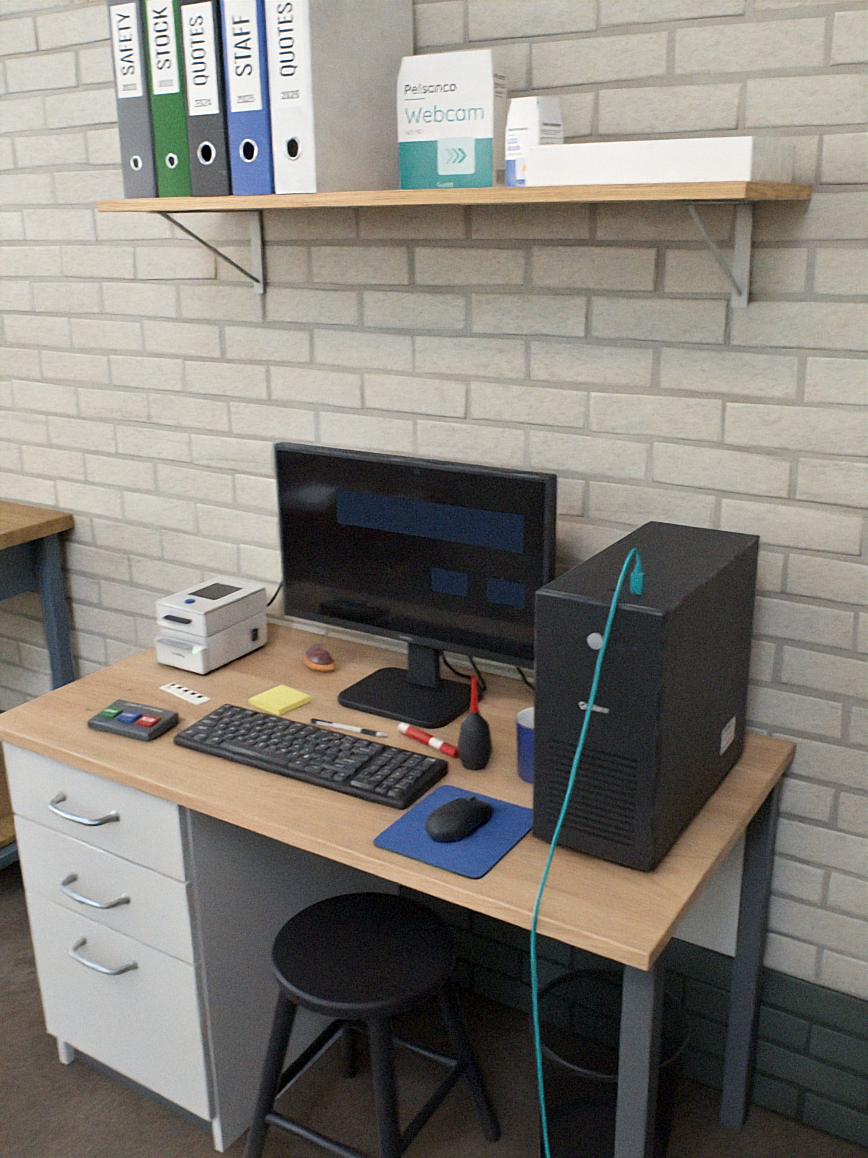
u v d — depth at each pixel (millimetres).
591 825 1427
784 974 1893
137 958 1855
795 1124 1954
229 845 1802
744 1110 1929
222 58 1637
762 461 1668
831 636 1686
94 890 1869
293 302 2060
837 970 1833
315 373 2078
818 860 1798
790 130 1523
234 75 1626
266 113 1615
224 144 1671
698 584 1389
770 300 1601
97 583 2596
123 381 2361
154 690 1988
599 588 1380
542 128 1538
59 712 1905
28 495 2644
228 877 1813
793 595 1703
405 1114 1994
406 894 2325
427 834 1506
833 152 1499
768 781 1639
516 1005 2243
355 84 1649
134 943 1848
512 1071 2090
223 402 2227
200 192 1720
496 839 1492
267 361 2137
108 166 2221
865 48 1443
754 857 1775
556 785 1439
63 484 2561
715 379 1675
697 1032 2023
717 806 1572
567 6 1638
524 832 1507
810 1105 1933
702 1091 2033
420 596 1846
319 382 2079
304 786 1646
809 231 1544
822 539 1652
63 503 2579
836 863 1782
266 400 2162
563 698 1397
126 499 2457
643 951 1267
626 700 1348
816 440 1618
